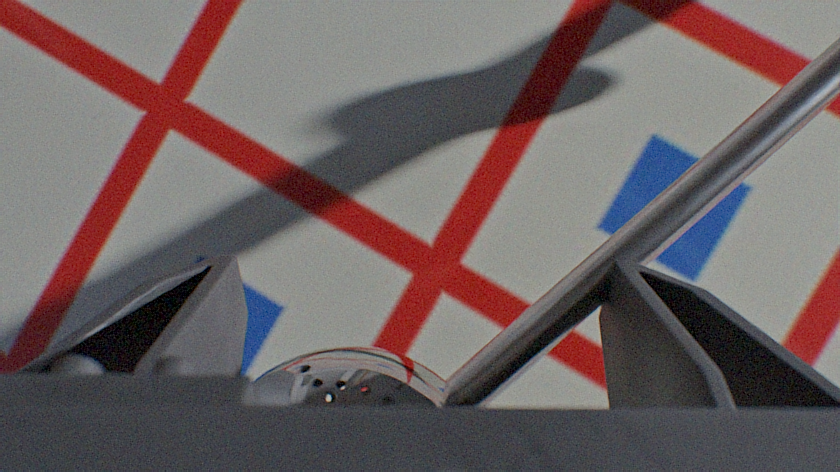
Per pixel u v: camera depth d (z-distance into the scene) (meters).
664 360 0.096
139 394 0.056
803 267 0.157
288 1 0.173
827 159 0.157
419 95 0.169
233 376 0.058
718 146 0.128
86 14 0.179
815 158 0.158
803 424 0.052
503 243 0.165
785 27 0.159
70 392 0.056
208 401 0.056
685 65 0.162
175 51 0.176
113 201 0.177
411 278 0.168
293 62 0.172
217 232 0.174
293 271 0.171
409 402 0.111
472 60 0.167
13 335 0.179
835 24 0.158
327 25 0.172
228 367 0.114
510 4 0.167
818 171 0.158
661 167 0.162
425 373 0.117
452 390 0.118
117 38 0.178
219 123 0.174
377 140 0.169
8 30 0.182
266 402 0.110
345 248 0.170
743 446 0.050
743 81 0.160
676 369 0.092
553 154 0.164
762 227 0.159
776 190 0.158
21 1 0.181
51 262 0.178
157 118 0.176
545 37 0.165
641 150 0.162
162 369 0.058
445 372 0.166
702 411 0.052
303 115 0.172
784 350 0.100
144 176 0.176
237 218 0.173
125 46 0.178
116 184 0.177
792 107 0.127
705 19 0.161
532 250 0.164
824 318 0.157
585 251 0.163
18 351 0.179
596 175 0.163
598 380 0.162
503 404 0.164
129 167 0.177
